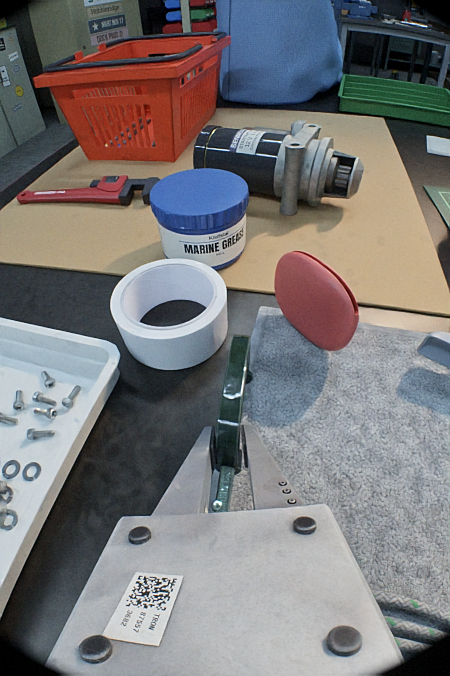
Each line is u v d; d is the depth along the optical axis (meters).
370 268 0.359
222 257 0.353
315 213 0.434
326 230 0.408
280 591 0.064
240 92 0.768
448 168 0.531
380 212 0.432
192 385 0.278
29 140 3.048
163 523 0.091
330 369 0.278
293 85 0.736
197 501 0.130
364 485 0.217
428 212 0.438
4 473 0.229
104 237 0.419
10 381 0.283
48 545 0.202
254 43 0.671
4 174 2.535
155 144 0.537
